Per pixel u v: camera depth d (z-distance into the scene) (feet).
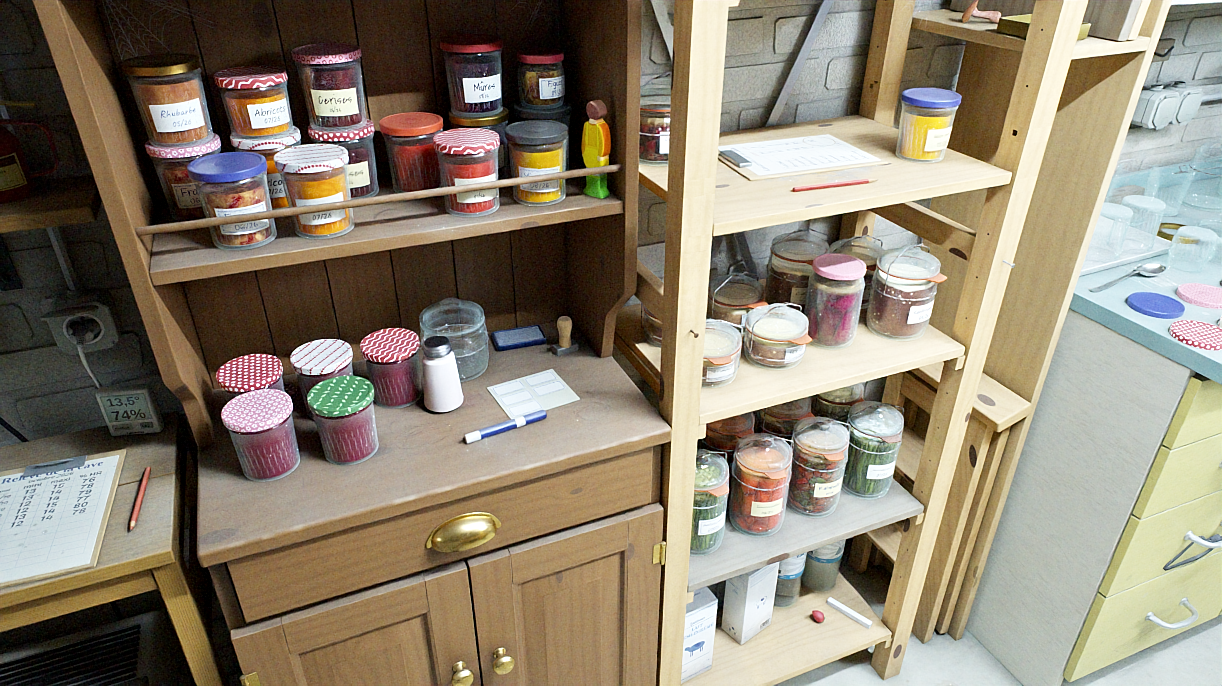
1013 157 3.961
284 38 3.487
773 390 4.097
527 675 4.323
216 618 4.858
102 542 3.226
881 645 5.811
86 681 3.917
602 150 3.532
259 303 3.980
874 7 4.677
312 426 3.828
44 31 2.532
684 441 3.925
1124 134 4.232
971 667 5.983
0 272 3.467
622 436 3.762
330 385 3.566
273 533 3.223
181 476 3.788
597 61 3.594
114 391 3.700
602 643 4.419
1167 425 4.476
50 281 3.648
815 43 4.621
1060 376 5.029
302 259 3.188
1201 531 5.156
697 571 4.582
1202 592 5.642
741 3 4.326
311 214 3.189
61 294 3.659
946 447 4.820
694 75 3.032
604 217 3.893
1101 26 3.948
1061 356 4.993
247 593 3.345
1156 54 5.533
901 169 4.013
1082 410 4.935
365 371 4.244
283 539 3.245
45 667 3.986
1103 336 4.708
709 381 4.072
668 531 4.188
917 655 6.069
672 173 3.313
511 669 4.053
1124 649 5.581
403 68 3.732
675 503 4.109
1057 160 4.567
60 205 3.111
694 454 3.995
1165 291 4.827
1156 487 4.630
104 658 4.033
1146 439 4.595
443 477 3.509
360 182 3.580
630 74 3.349
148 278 2.984
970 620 6.221
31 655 4.047
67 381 3.886
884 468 4.964
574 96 3.938
